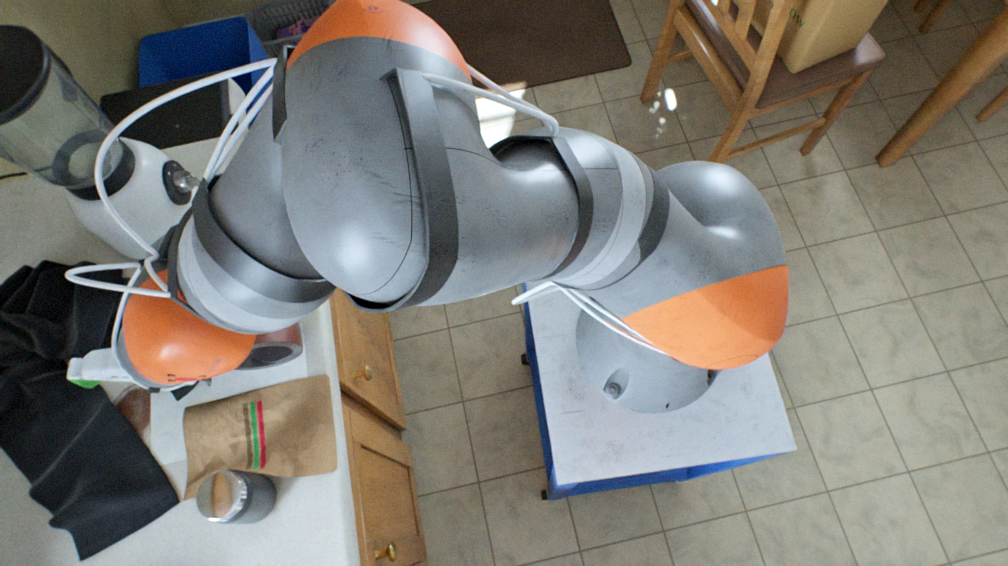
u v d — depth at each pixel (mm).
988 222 1952
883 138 2087
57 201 1083
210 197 503
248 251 486
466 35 2346
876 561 1610
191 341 617
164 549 857
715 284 582
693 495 1694
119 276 1010
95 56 1702
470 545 1676
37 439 917
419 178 362
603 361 960
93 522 869
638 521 1676
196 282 517
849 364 1806
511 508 1706
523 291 1271
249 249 486
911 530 1633
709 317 593
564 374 1029
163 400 937
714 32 1711
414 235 365
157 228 968
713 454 968
